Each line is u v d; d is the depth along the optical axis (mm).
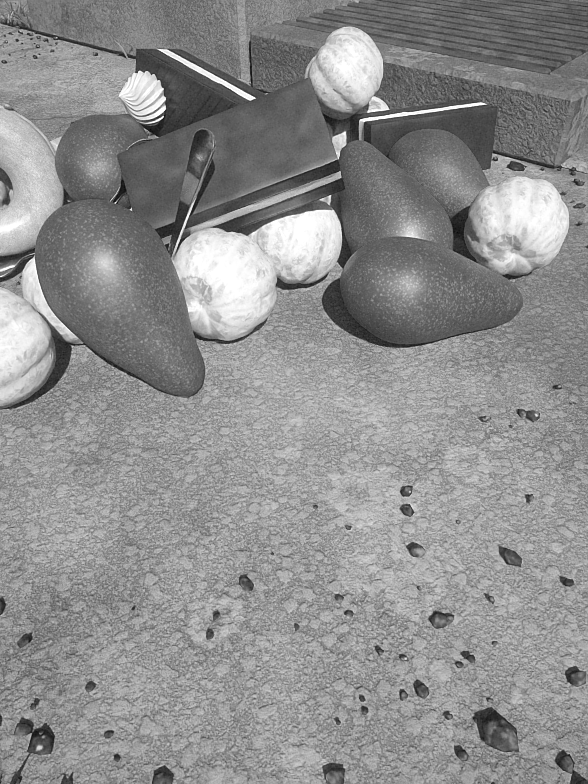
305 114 358
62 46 931
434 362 386
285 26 745
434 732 229
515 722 232
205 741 227
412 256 355
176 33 803
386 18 791
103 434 341
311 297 439
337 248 426
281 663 248
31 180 436
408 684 242
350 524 297
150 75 463
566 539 291
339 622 261
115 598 269
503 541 290
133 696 239
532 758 223
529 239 413
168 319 333
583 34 716
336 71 507
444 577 276
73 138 415
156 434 341
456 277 361
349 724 231
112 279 313
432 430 343
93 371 380
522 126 595
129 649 252
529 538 291
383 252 359
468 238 440
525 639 255
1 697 238
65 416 351
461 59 640
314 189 380
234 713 234
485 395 364
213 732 229
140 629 259
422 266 353
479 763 222
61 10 917
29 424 346
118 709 235
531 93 575
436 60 638
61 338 381
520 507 304
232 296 358
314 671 246
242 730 230
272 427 345
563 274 461
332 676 244
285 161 358
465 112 543
